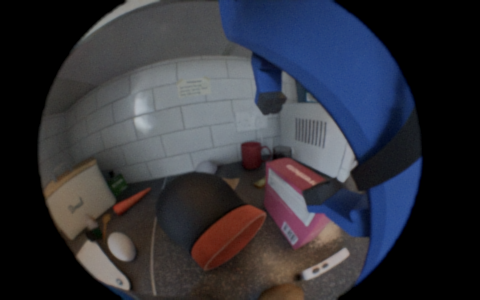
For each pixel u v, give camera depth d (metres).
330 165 0.291
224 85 0.416
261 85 0.067
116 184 0.311
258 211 0.131
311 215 0.106
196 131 0.443
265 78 0.064
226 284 0.085
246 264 0.124
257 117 0.456
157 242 0.161
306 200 0.051
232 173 0.439
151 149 0.404
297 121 0.394
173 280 0.080
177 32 0.158
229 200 0.141
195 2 0.058
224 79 0.407
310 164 0.377
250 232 0.173
